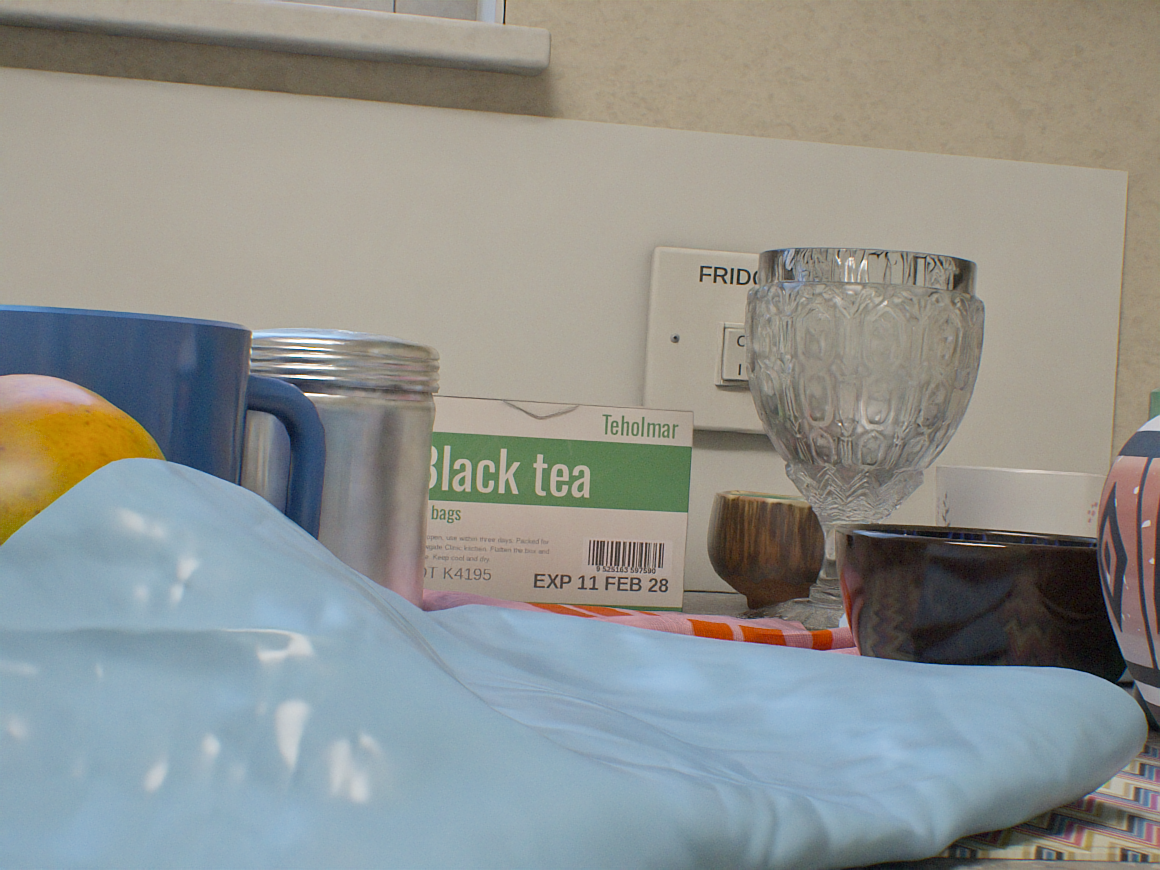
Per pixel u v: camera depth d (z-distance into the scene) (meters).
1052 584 0.517
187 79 0.914
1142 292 1.014
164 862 0.303
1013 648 0.521
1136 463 0.461
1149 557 0.449
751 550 0.851
